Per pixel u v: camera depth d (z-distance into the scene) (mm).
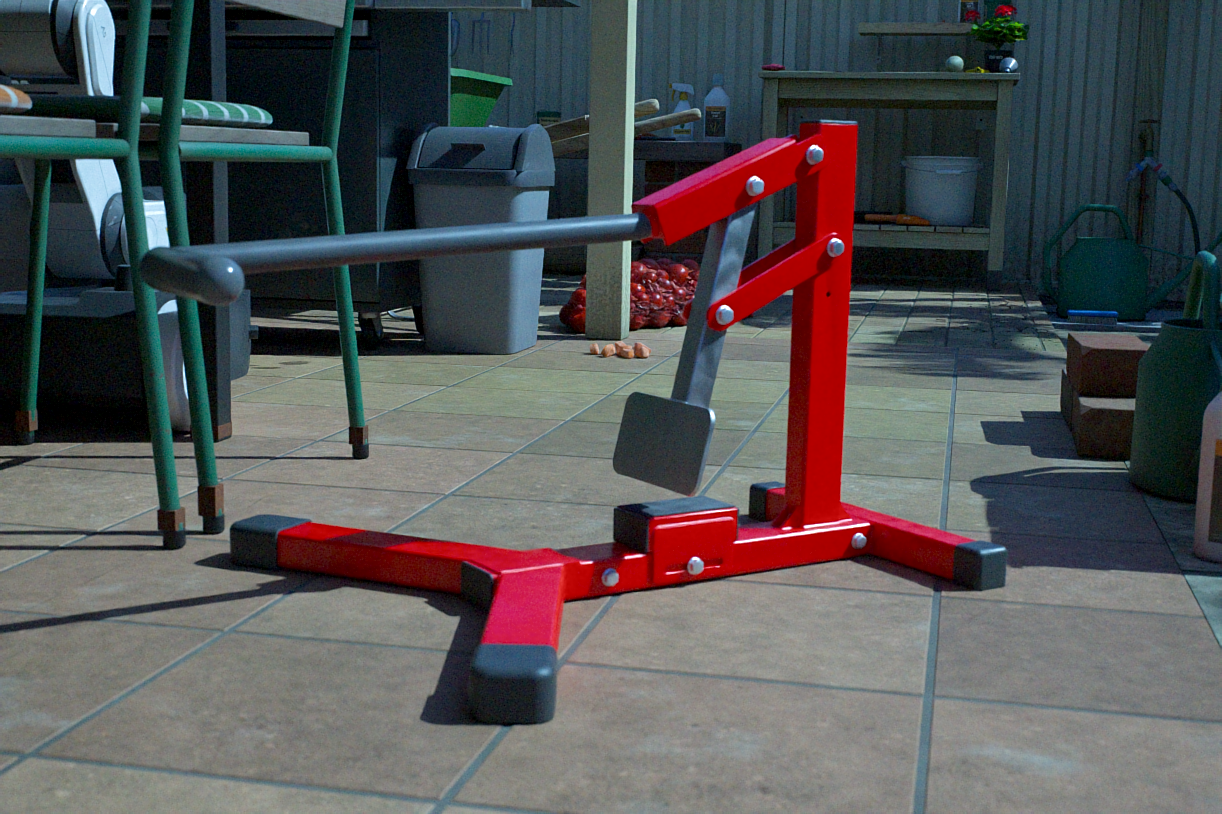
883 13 5957
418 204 3399
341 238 1356
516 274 3402
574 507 1933
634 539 1567
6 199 3627
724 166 1570
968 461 2294
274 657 1330
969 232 5517
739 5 6063
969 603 1542
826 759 1128
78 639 1368
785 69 6028
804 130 1631
